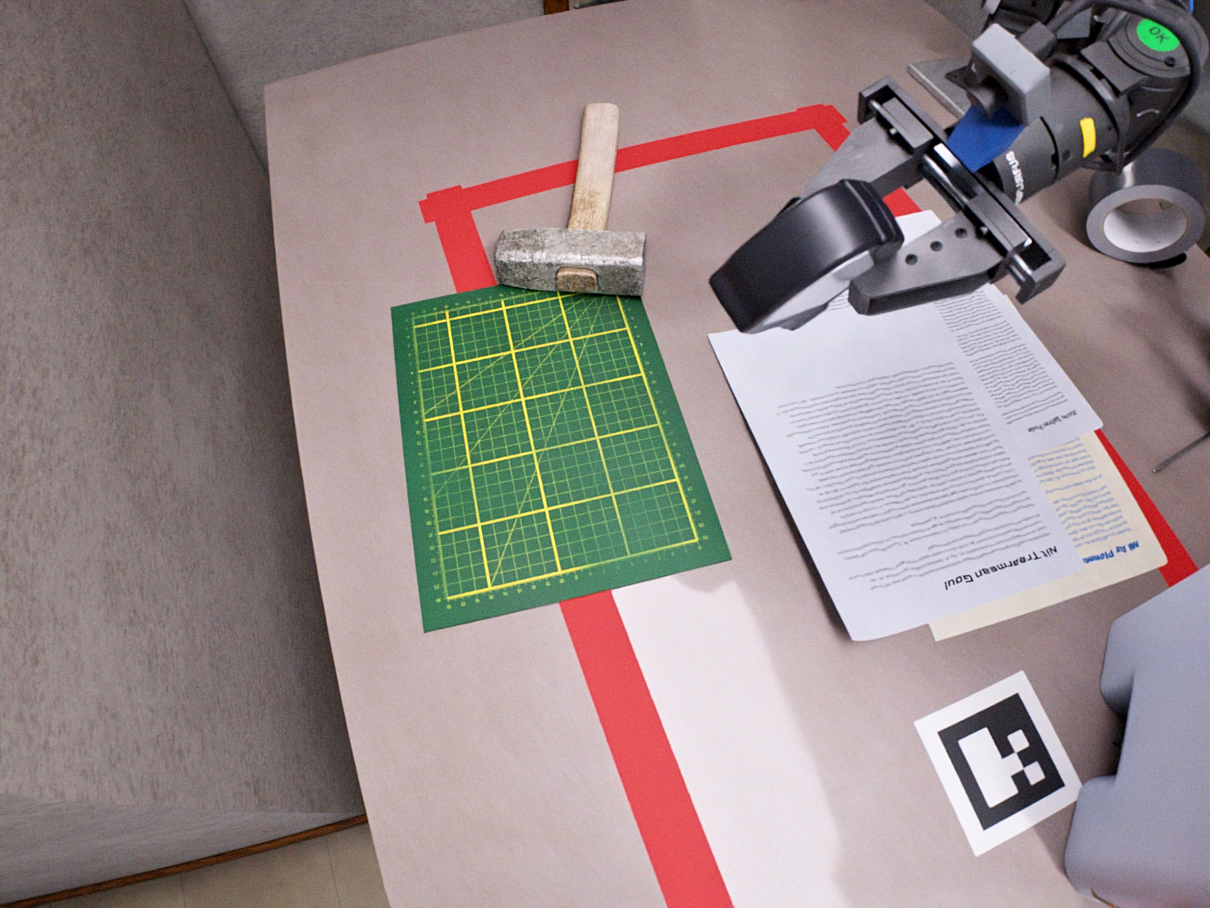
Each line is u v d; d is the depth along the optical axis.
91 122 0.756
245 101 1.482
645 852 0.375
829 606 0.447
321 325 0.569
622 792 0.391
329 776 0.969
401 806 0.386
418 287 0.589
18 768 0.402
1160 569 0.454
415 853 0.373
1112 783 0.353
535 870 0.370
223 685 0.754
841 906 0.357
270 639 0.931
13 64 0.590
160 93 1.019
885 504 0.481
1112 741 0.395
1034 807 0.379
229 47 1.358
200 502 0.843
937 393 0.529
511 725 0.411
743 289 0.303
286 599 1.040
